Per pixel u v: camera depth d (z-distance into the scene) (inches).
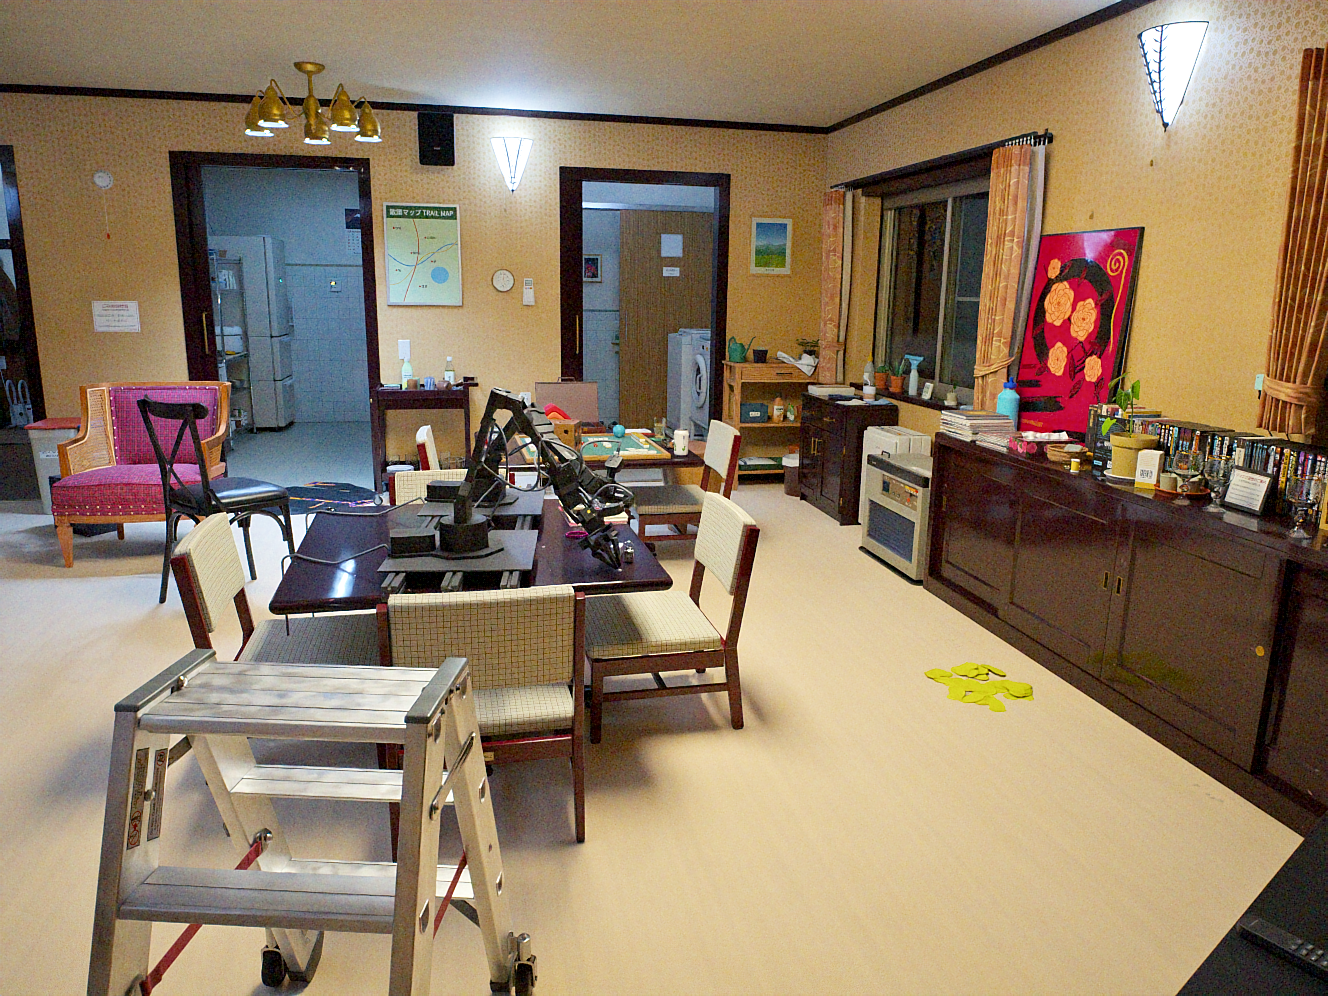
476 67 180.05
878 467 179.80
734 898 79.61
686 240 325.40
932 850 86.93
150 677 121.89
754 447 254.76
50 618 142.44
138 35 158.44
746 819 91.66
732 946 73.71
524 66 178.74
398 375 229.79
